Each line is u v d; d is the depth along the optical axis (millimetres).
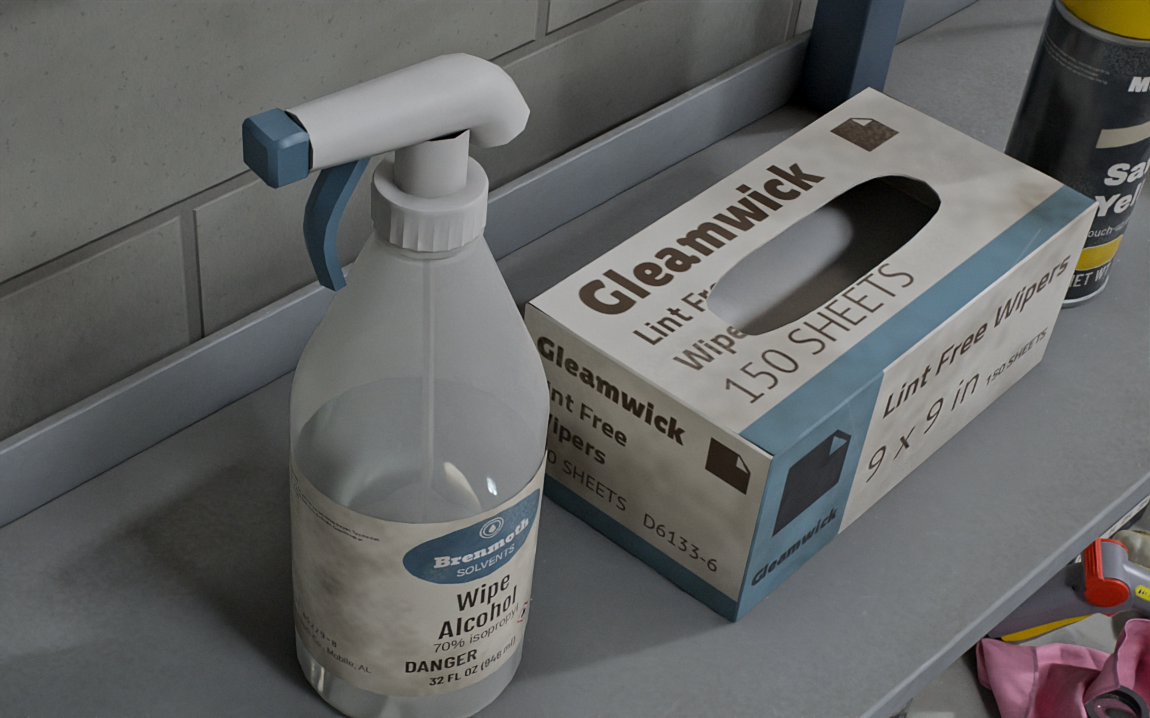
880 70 1004
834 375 707
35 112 690
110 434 764
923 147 825
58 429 739
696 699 710
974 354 787
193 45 728
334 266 546
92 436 756
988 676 1511
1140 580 1478
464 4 833
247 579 736
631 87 970
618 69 952
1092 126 828
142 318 797
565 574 751
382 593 628
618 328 718
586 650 723
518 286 883
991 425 838
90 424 751
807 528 743
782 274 823
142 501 762
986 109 1028
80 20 680
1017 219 791
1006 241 779
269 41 757
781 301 808
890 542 779
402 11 806
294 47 770
